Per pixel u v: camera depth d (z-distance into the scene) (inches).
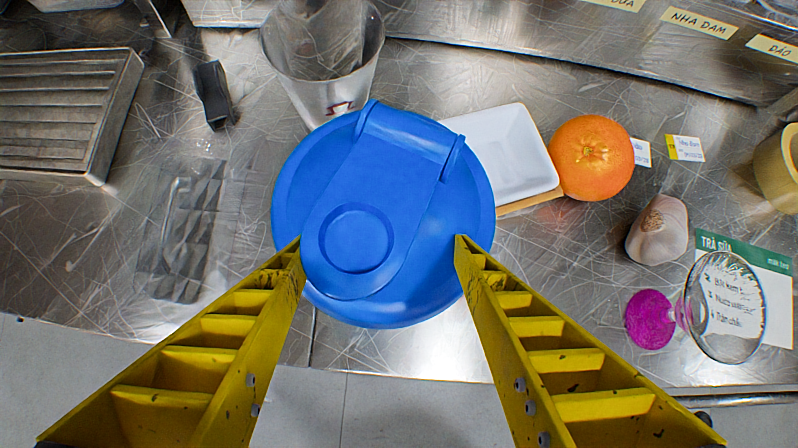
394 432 45.54
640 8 13.68
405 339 14.18
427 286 6.44
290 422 45.38
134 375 2.88
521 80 17.26
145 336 13.80
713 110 17.49
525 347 3.84
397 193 5.75
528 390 2.94
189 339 3.56
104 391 2.59
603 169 13.25
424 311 6.51
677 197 16.09
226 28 17.51
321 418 45.66
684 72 16.49
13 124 15.81
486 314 4.29
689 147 16.78
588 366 3.25
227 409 2.72
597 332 14.46
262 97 16.55
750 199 16.28
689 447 2.34
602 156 13.14
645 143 16.69
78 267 14.34
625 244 14.94
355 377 47.08
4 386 44.07
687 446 2.36
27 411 43.47
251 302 4.30
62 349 46.01
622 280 15.02
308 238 5.42
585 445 2.80
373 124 6.16
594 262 15.17
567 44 16.33
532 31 15.94
